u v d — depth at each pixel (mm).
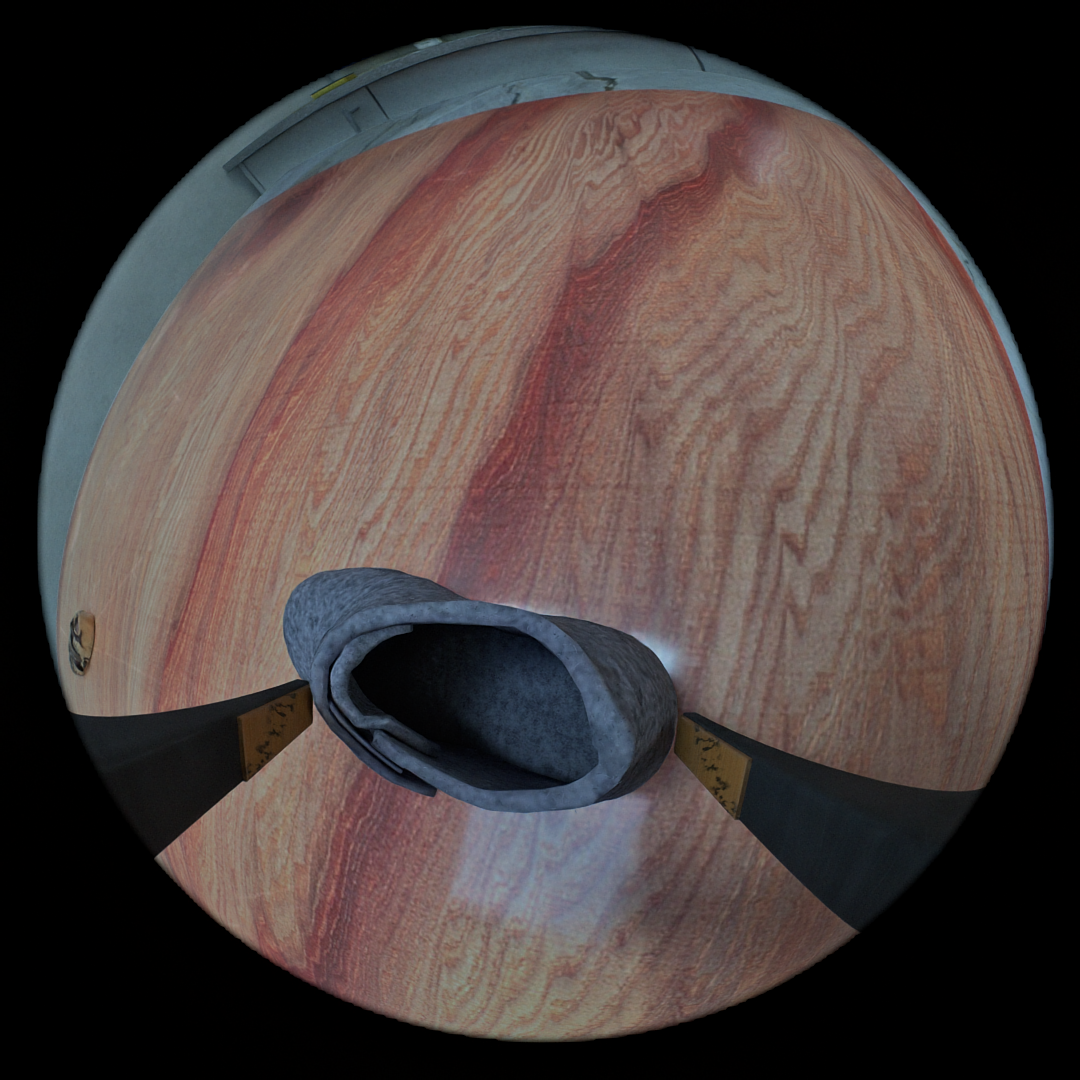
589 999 90
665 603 134
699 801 111
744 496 138
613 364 171
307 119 555
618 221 205
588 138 259
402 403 197
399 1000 99
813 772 59
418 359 205
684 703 122
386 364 211
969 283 132
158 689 191
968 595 102
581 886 110
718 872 101
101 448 379
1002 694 84
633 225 201
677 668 126
